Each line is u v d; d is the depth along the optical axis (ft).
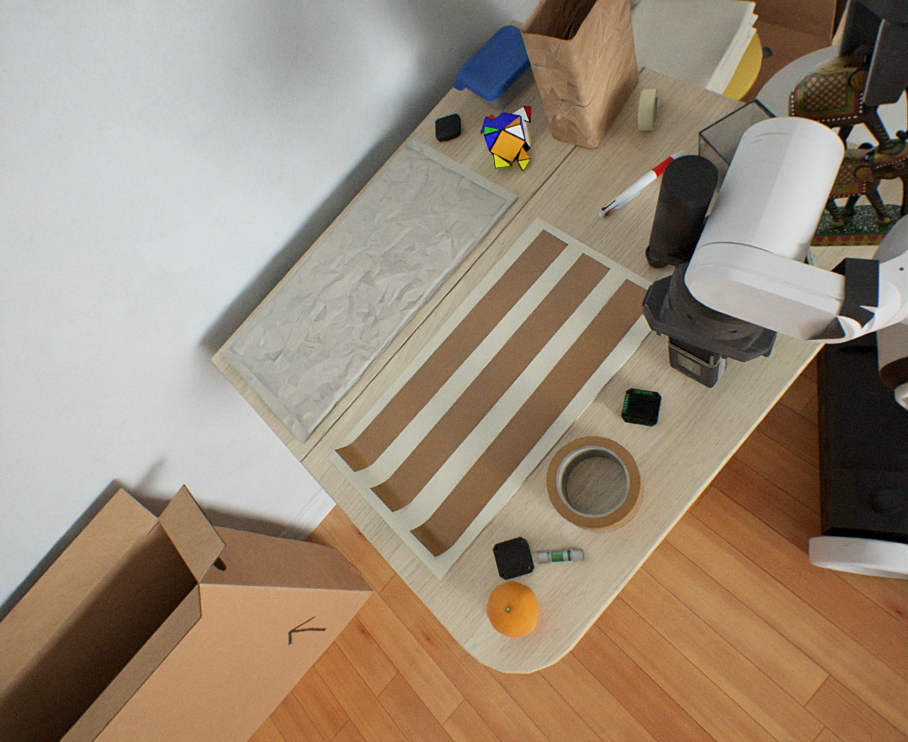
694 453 2.283
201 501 4.281
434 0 3.287
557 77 2.607
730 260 1.209
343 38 3.048
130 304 3.065
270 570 4.000
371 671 4.827
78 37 2.305
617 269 2.657
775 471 4.316
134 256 2.939
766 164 1.248
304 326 3.163
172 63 2.577
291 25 2.832
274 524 5.079
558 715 4.246
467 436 2.621
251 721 4.789
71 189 2.583
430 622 4.801
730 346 1.817
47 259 2.675
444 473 2.599
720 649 4.046
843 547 3.515
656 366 2.452
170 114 2.686
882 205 1.564
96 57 2.380
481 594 2.372
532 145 3.086
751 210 1.227
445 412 2.702
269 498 4.821
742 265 1.196
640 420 2.354
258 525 4.927
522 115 3.003
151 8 2.414
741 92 3.846
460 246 2.990
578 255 2.751
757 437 4.439
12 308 2.689
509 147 2.944
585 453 2.341
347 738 4.704
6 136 2.324
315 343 3.095
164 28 2.484
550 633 2.234
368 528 2.642
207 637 3.632
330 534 5.401
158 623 4.137
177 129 2.743
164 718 3.825
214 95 2.770
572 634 2.207
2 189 2.412
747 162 1.283
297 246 3.589
